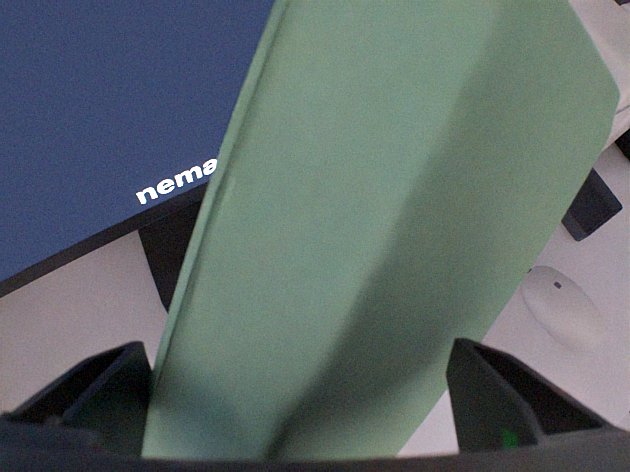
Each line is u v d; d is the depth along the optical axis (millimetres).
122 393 98
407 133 65
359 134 70
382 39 66
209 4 208
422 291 88
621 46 287
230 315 93
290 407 86
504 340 432
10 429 51
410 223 70
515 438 78
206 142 296
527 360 427
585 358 434
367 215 71
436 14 60
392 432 141
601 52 287
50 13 165
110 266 414
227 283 93
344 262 74
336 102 72
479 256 97
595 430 83
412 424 152
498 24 56
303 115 77
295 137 78
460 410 110
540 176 95
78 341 383
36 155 221
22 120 199
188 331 103
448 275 92
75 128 223
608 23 297
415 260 78
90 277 407
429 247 79
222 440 100
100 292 403
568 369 428
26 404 87
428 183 67
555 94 77
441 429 391
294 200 80
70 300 396
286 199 81
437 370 130
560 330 421
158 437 118
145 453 124
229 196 90
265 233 85
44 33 170
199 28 217
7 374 361
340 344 79
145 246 412
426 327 102
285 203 81
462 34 59
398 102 66
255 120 84
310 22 74
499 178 82
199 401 104
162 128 262
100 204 284
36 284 397
